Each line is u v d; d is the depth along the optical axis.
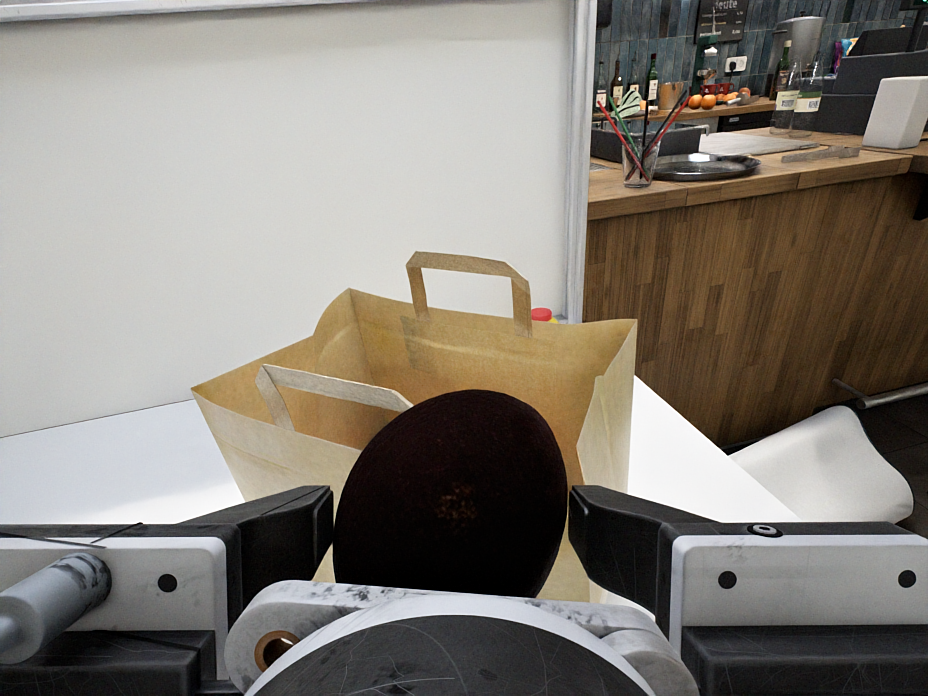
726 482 0.594
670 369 1.328
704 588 0.077
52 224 0.683
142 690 0.068
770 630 0.077
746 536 0.081
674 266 1.174
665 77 3.214
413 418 0.144
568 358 0.458
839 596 0.078
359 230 0.798
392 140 0.749
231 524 0.085
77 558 0.073
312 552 0.132
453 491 0.124
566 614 0.061
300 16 0.650
